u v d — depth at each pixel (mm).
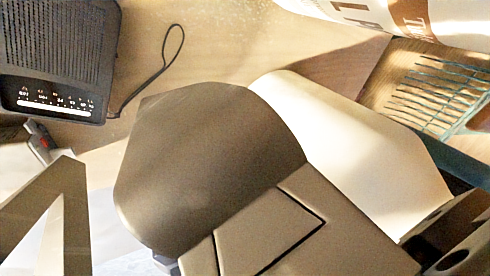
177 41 163
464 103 657
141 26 146
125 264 1912
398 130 125
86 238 68
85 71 130
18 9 101
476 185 158
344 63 271
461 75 658
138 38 150
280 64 224
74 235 65
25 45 111
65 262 58
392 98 902
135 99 178
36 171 151
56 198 66
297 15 196
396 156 114
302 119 153
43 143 152
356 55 272
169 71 175
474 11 63
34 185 62
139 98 179
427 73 781
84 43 121
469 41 79
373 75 965
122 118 183
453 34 79
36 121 155
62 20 115
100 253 534
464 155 169
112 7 116
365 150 118
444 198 110
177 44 165
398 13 86
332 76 277
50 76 124
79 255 63
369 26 117
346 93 318
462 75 656
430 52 766
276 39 202
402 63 852
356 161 117
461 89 668
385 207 110
